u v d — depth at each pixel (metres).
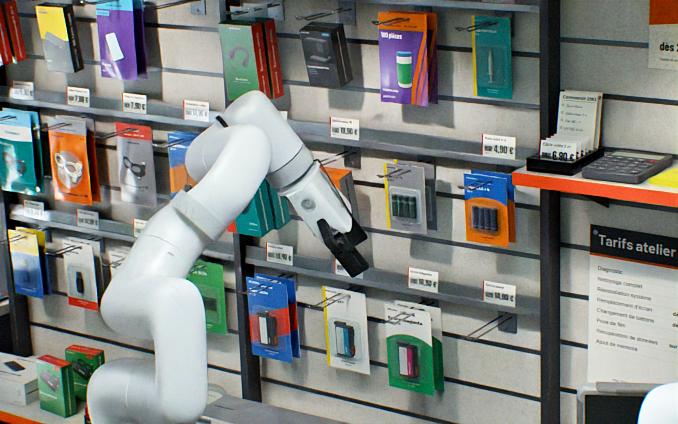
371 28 2.791
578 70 2.566
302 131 2.909
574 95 2.530
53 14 3.142
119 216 3.291
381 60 2.713
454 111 2.730
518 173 2.481
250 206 2.870
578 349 2.697
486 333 2.690
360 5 2.793
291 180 2.194
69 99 3.255
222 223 2.068
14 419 3.231
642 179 2.384
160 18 3.086
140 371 1.999
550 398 2.712
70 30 3.145
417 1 2.682
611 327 2.646
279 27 2.915
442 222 2.802
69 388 3.195
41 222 3.395
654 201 2.351
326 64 2.758
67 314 3.465
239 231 2.918
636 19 2.483
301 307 3.051
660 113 2.498
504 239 2.650
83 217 3.318
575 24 2.549
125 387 1.999
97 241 3.347
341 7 2.817
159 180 3.196
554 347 2.699
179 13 3.053
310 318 3.044
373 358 2.974
